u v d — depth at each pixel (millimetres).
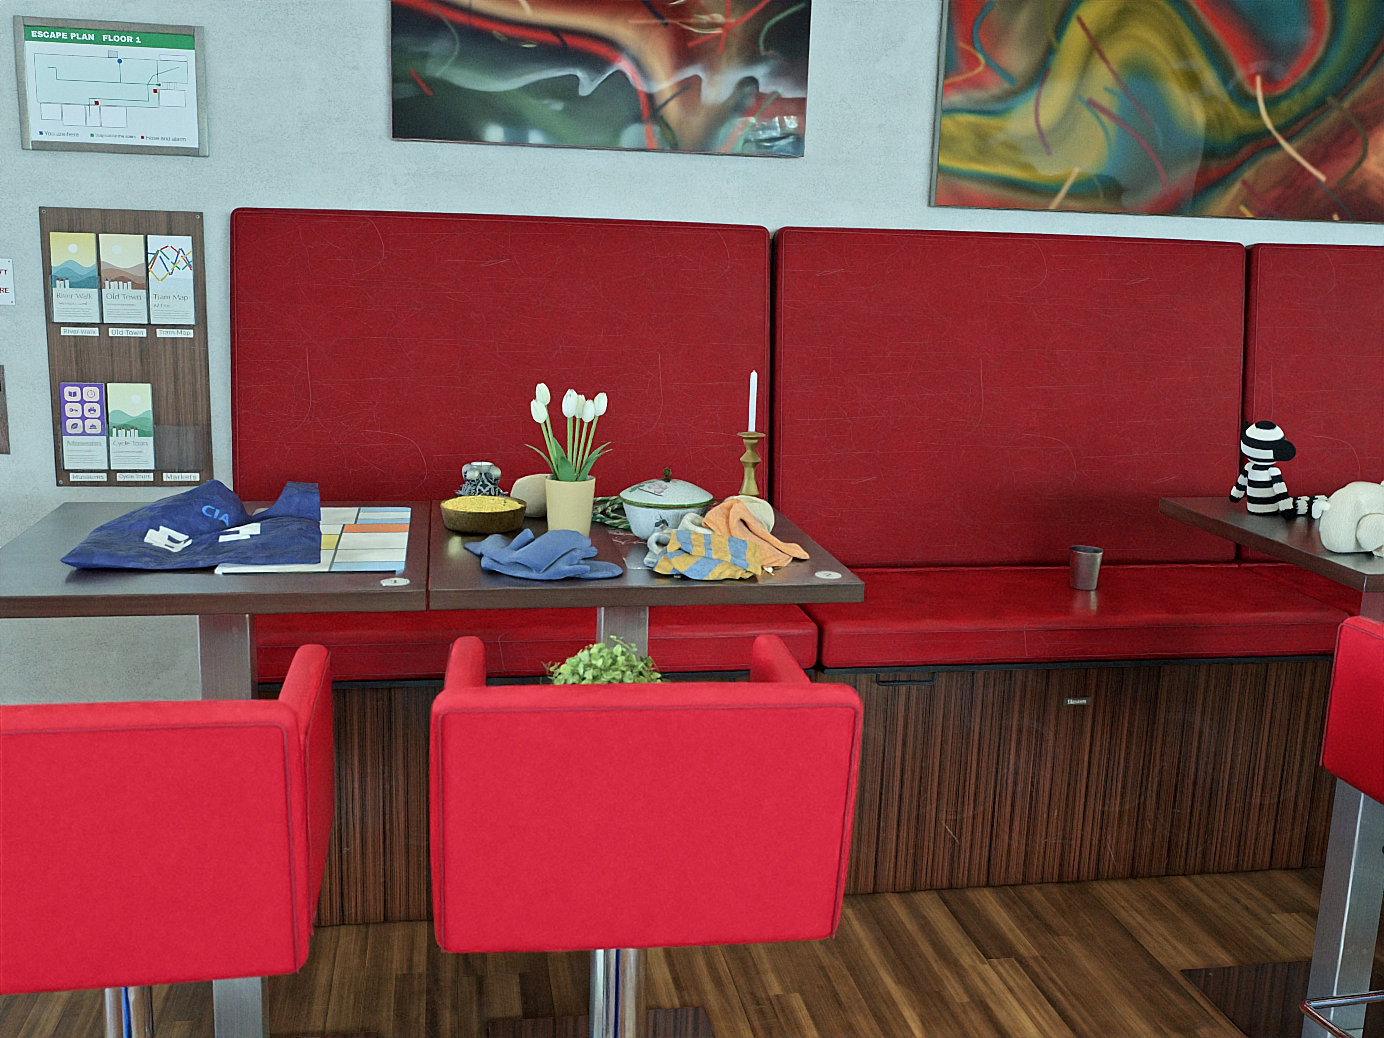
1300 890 3321
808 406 3437
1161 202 3607
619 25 3263
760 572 1999
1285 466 3696
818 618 3054
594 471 3344
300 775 1360
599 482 3348
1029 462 3554
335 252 3200
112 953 1377
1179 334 3611
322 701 1617
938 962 2931
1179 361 3616
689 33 3296
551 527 2225
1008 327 3519
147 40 3125
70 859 1329
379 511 2385
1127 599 3267
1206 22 3527
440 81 3215
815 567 2088
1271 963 2951
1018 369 3531
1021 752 3224
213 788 1331
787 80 3362
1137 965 2945
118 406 3255
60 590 1819
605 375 3333
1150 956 2985
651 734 1407
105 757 1299
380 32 3218
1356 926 2656
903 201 3533
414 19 3176
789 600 1989
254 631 2197
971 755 3201
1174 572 3567
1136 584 3429
